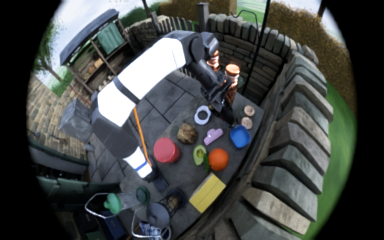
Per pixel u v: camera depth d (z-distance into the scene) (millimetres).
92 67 1525
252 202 172
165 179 440
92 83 1853
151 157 492
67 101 1346
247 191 240
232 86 369
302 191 114
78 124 1293
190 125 547
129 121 1627
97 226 434
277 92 494
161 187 411
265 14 303
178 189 402
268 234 80
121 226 728
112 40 1505
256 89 1026
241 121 504
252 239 93
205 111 586
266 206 132
